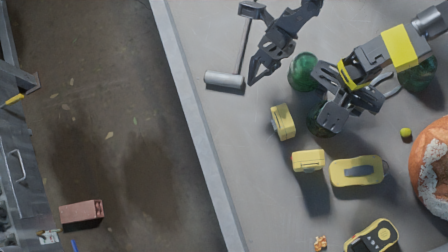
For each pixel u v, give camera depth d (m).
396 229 0.860
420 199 0.825
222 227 0.869
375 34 0.915
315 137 0.918
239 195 0.939
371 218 0.874
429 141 0.791
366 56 0.630
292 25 0.720
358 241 0.836
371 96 0.743
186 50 1.004
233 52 0.979
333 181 0.866
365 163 0.856
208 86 0.982
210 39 0.994
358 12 0.928
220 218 0.872
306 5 0.690
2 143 1.448
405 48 0.597
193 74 0.993
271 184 0.927
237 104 0.963
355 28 0.926
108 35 1.851
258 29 0.973
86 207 1.692
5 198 1.352
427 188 0.789
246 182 0.939
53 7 1.937
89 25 1.879
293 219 0.909
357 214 0.881
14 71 1.721
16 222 1.353
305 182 0.912
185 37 1.008
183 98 0.917
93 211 1.683
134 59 1.809
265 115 0.947
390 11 0.913
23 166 1.456
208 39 0.995
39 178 1.620
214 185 0.882
